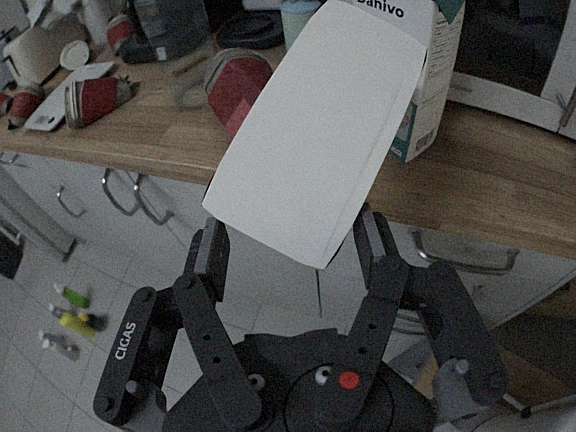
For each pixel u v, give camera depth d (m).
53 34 0.609
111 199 0.554
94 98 0.436
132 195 0.613
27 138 0.499
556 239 0.263
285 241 0.134
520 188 0.301
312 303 0.852
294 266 0.653
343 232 0.135
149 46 0.512
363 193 0.136
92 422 0.918
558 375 0.806
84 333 1.089
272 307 1.171
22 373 1.023
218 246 0.142
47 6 0.526
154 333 0.121
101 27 0.653
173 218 0.641
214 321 0.098
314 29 0.140
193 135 0.401
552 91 0.281
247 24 0.539
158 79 0.507
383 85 0.140
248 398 0.074
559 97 0.274
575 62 0.228
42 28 0.560
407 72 0.141
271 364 0.090
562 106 0.268
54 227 1.261
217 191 0.133
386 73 0.140
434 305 0.112
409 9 0.200
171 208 0.600
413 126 0.288
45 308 1.235
